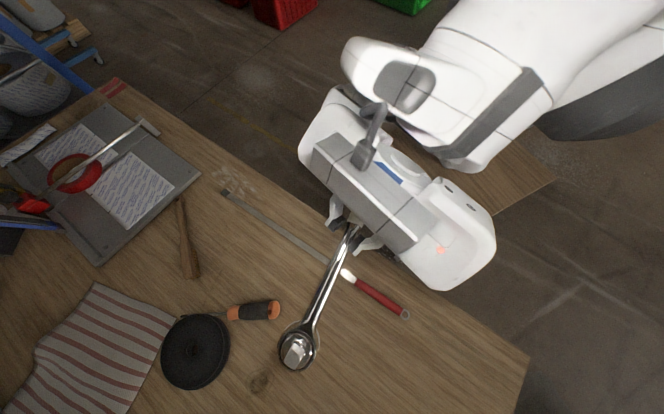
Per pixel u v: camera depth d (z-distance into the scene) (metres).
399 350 0.396
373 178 0.130
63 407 0.370
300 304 0.430
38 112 1.025
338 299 0.432
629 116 0.147
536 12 0.093
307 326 0.209
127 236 0.479
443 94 0.111
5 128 0.991
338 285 0.442
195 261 0.467
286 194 0.525
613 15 0.090
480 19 0.103
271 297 0.436
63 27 2.068
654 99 0.137
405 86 0.110
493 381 0.376
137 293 0.444
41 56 0.890
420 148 0.704
